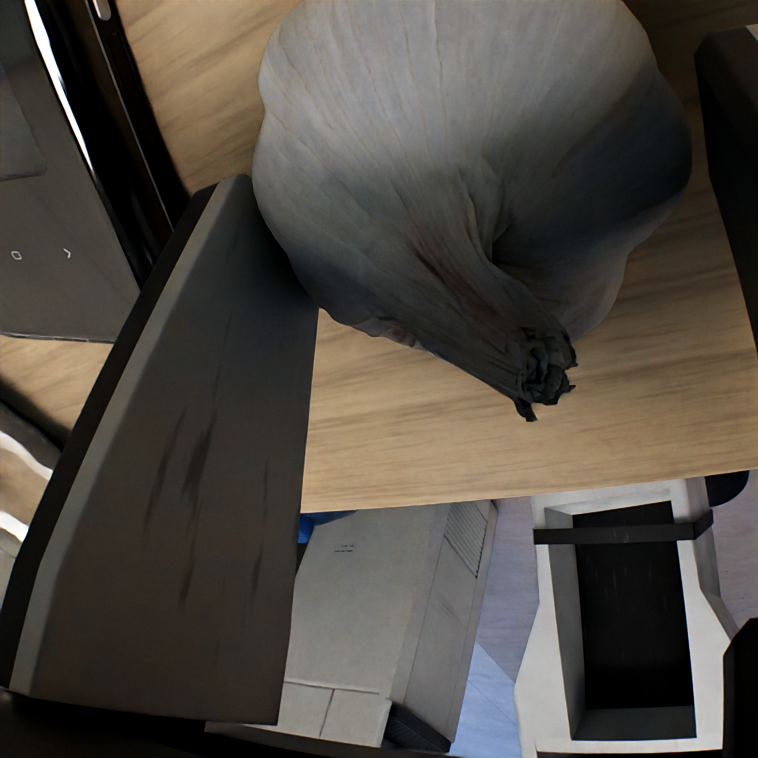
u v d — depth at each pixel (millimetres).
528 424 128
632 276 96
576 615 398
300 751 52
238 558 62
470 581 1381
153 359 56
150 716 51
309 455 159
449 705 1200
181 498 56
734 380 105
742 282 55
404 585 1192
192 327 61
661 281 95
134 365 56
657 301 98
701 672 309
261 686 61
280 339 75
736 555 1482
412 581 1190
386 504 166
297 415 76
